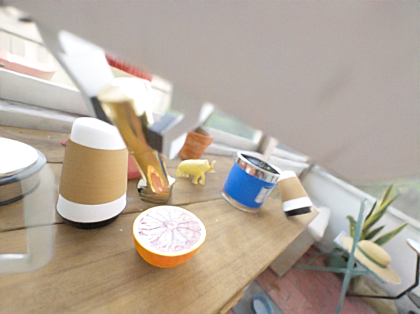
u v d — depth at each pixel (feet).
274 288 3.325
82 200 0.419
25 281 0.308
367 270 2.964
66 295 0.319
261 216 1.005
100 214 0.464
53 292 0.314
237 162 0.986
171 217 0.527
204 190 1.022
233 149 2.253
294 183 1.123
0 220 0.386
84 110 1.099
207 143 1.257
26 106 0.864
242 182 0.928
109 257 0.430
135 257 0.462
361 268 4.555
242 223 0.853
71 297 0.320
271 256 0.701
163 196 0.724
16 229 0.392
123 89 0.204
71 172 0.396
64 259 0.378
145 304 0.367
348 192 4.923
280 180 1.195
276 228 0.942
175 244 0.415
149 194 0.698
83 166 0.394
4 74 0.776
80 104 1.066
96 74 0.228
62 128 0.942
